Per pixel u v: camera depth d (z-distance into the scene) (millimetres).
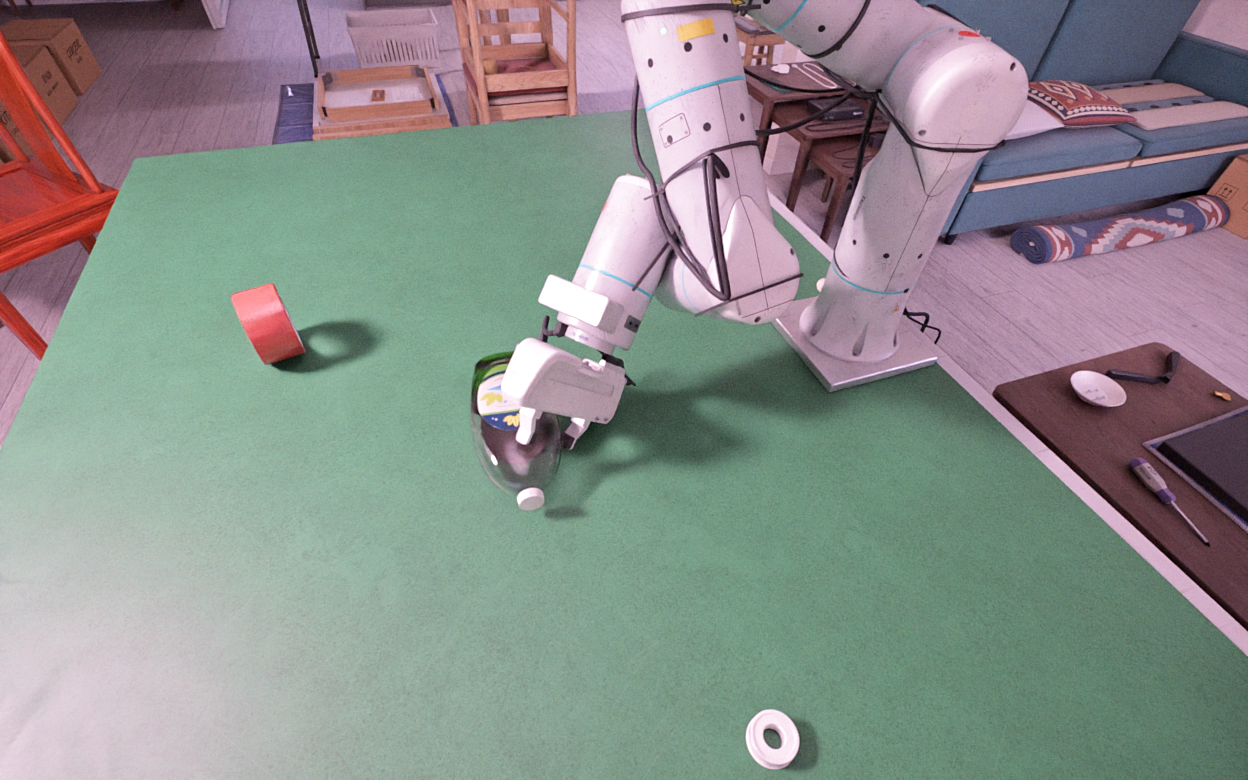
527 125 1510
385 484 726
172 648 581
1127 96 2891
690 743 542
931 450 802
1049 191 2580
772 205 1274
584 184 1298
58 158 1802
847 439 809
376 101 3533
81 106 3363
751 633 616
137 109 3367
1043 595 660
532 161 1366
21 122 1770
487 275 1043
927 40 658
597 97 3803
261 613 609
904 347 925
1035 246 2618
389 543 670
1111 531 723
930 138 649
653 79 557
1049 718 570
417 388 842
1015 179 2453
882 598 649
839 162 2239
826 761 536
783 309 614
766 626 622
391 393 833
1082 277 2555
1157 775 540
